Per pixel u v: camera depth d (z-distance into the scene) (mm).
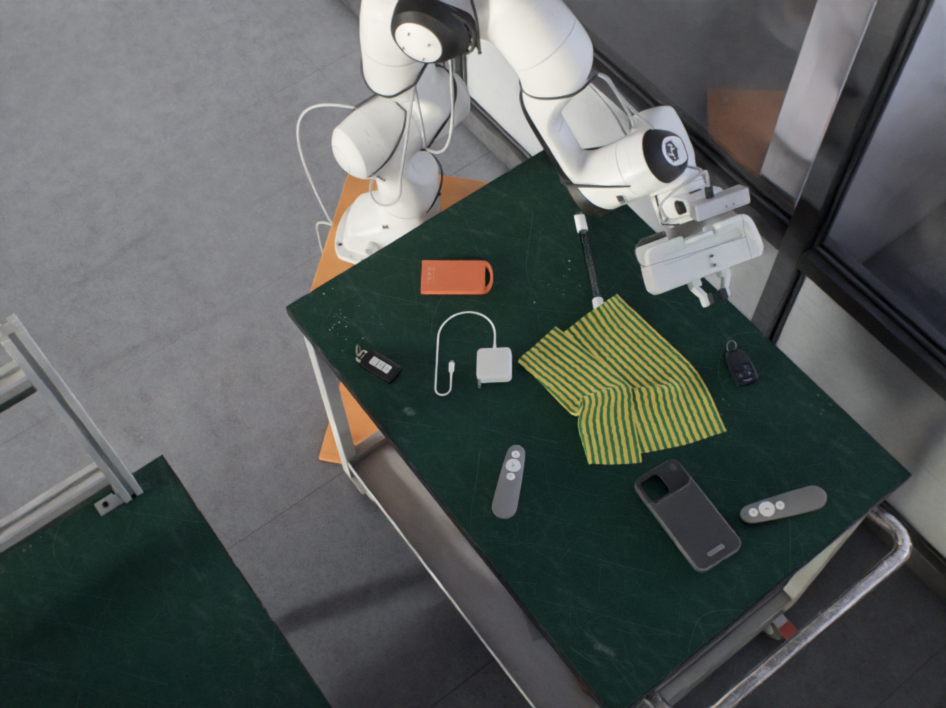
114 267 2841
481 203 1914
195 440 2582
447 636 2333
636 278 1827
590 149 1701
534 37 1444
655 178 1599
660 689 2064
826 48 1835
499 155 2978
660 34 3222
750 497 1625
